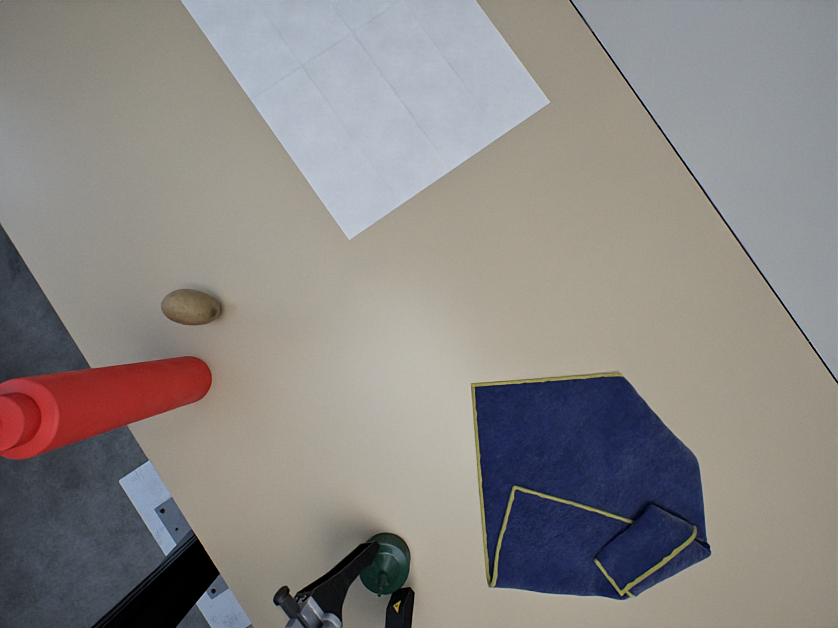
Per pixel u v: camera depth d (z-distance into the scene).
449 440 0.371
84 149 0.381
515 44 0.388
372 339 0.375
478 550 0.367
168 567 0.406
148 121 0.383
